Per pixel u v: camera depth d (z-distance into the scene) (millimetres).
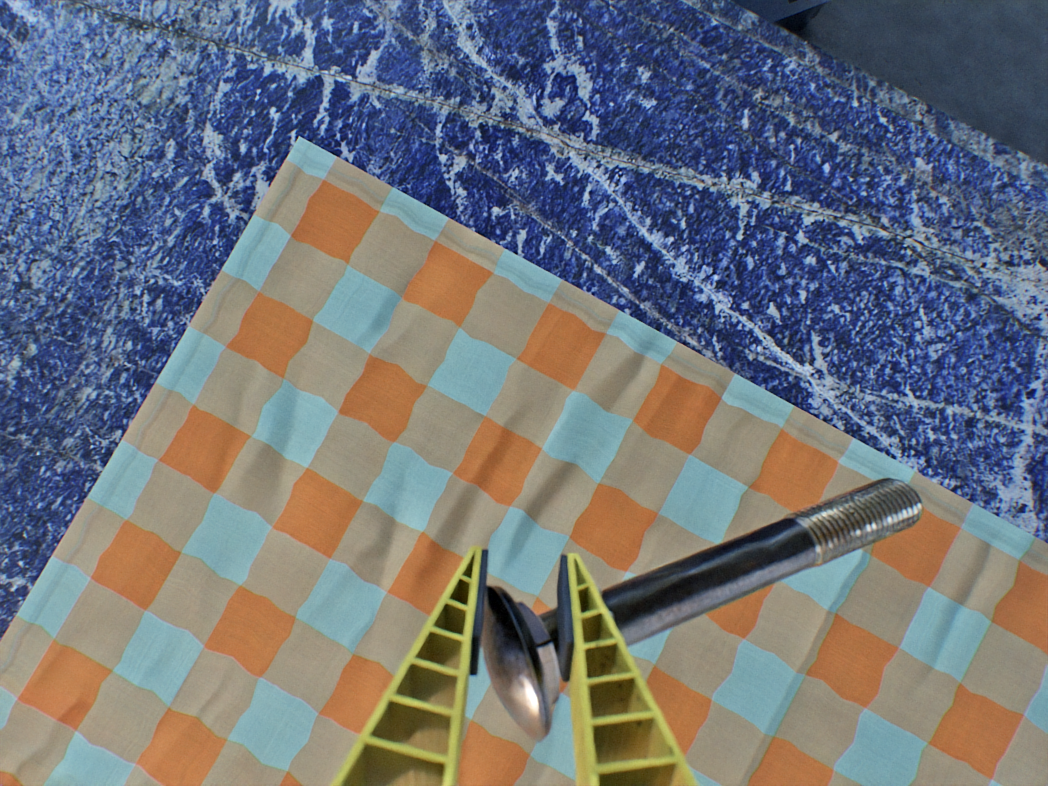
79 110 356
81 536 340
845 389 344
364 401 344
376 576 338
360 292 348
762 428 342
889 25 1200
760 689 333
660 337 345
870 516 198
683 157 352
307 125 355
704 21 357
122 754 333
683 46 356
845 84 355
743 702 333
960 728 332
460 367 345
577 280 348
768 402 343
